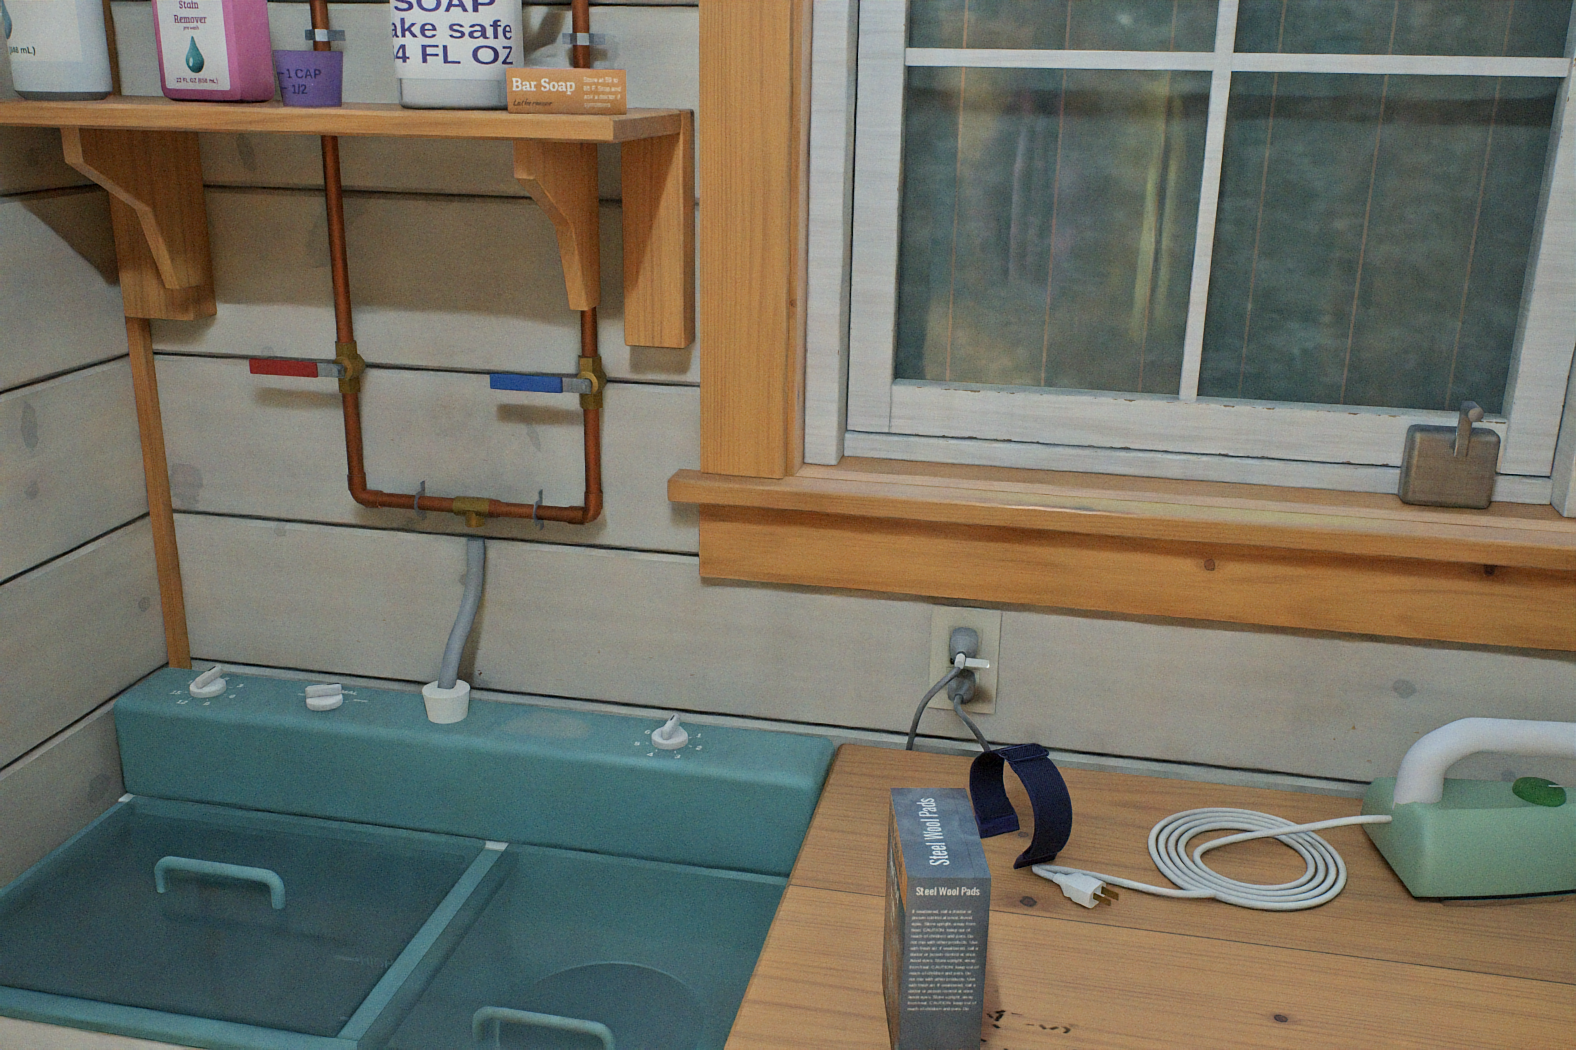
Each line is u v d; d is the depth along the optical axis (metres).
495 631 1.550
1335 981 1.093
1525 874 1.193
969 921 0.927
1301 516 1.323
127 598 1.549
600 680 1.541
